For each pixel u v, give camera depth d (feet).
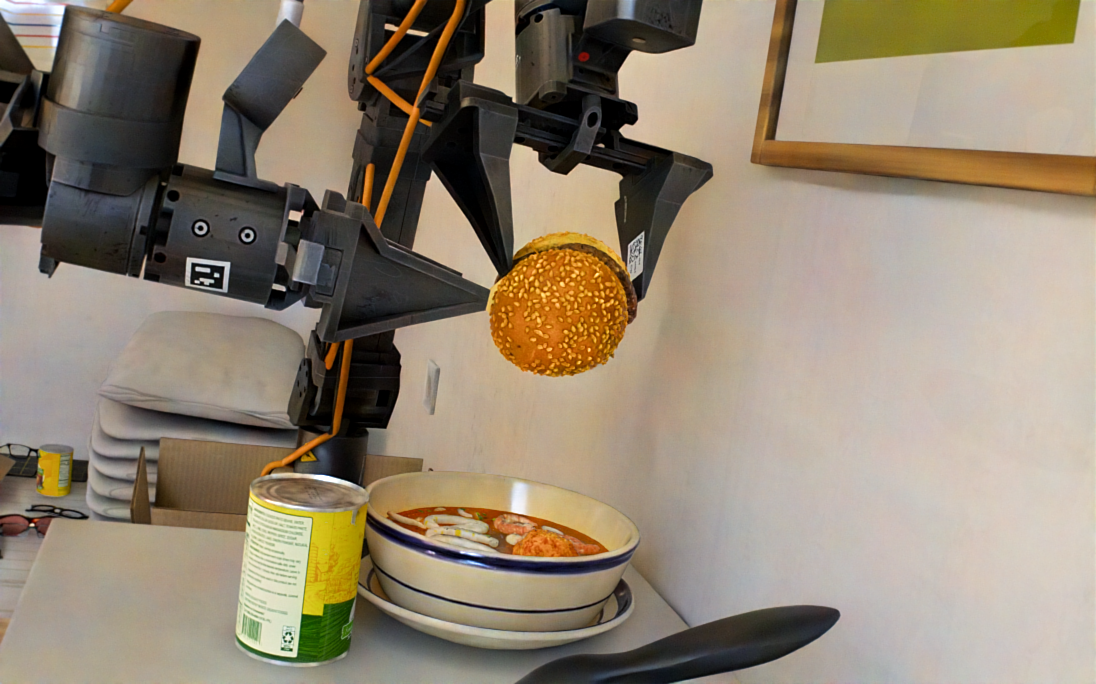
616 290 1.949
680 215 3.471
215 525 4.743
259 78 1.740
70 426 9.741
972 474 2.048
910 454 2.236
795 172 2.806
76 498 8.626
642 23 1.864
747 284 2.995
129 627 2.433
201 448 5.753
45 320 9.538
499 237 1.946
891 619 2.234
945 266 2.189
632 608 2.741
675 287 3.451
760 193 2.976
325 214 1.663
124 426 7.445
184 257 1.748
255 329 8.751
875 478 2.343
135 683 2.194
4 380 9.529
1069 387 1.833
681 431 3.299
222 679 2.276
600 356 1.985
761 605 2.741
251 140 1.782
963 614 2.026
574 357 1.962
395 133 3.001
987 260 2.069
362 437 3.357
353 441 3.331
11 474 8.830
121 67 1.643
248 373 7.657
